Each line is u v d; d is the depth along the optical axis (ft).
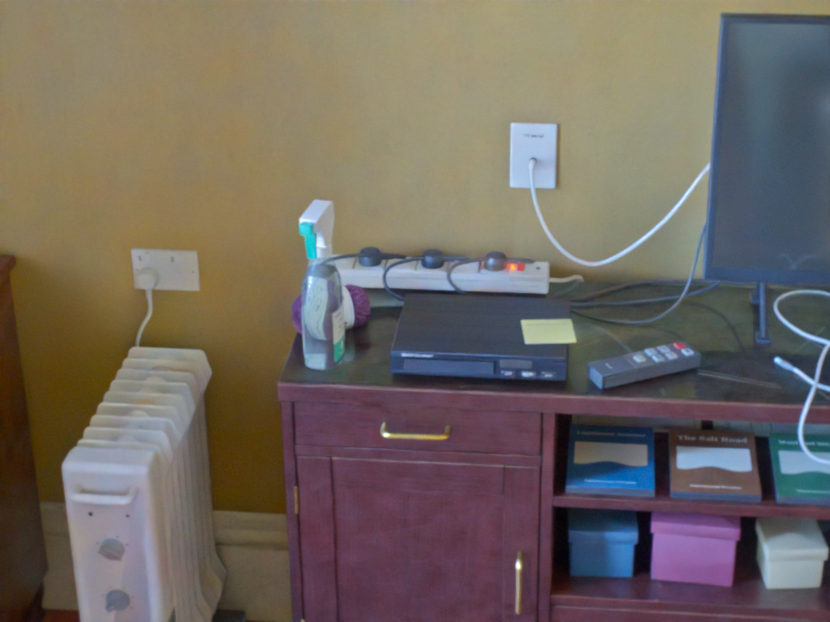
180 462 9.714
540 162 9.426
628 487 8.732
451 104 9.361
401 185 9.607
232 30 9.310
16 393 10.234
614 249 9.637
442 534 8.941
